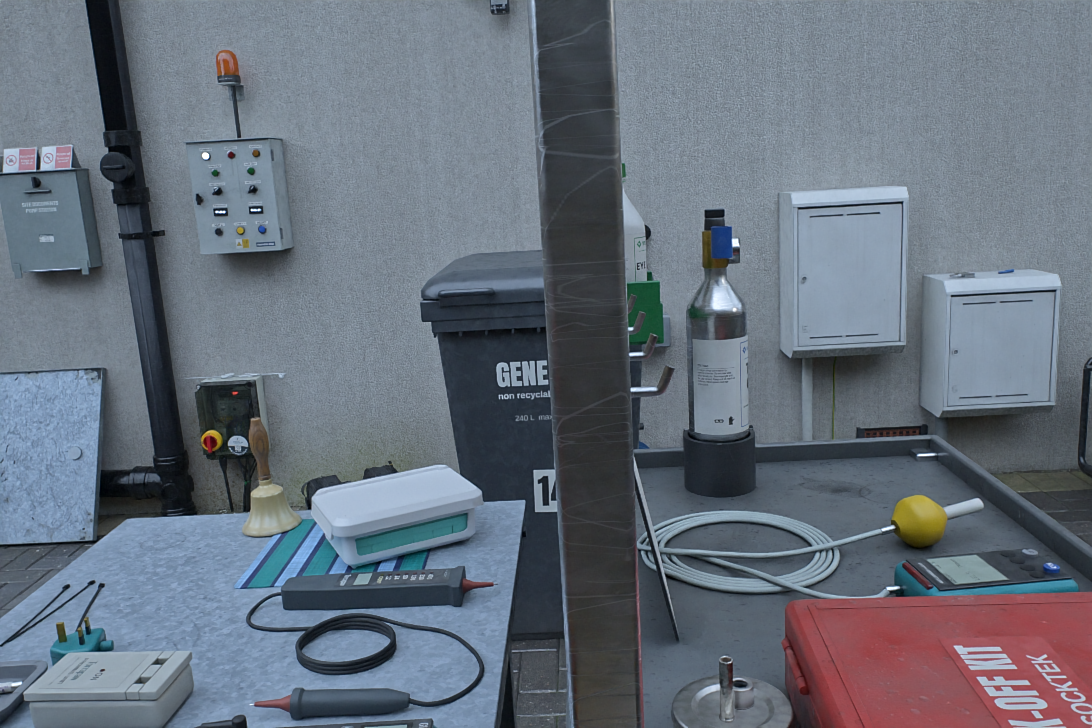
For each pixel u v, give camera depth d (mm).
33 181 3321
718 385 1116
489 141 3380
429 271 3486
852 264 3239
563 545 346
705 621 833
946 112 3321
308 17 3303
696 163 3381
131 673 835
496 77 3331
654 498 1148
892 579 893
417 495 1176
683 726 610
